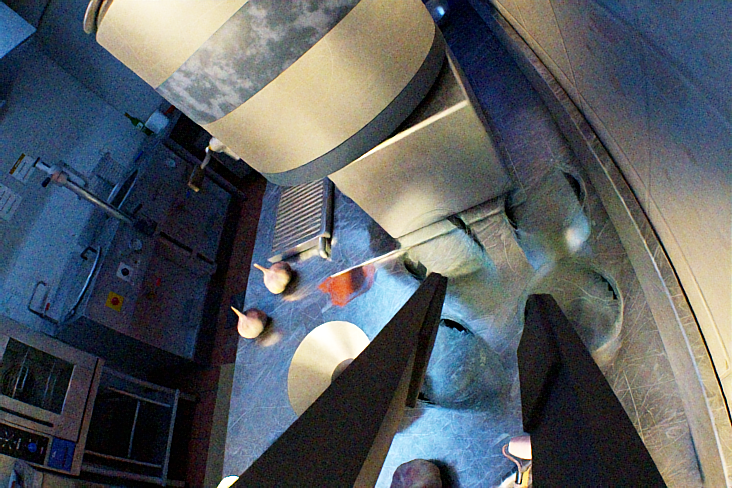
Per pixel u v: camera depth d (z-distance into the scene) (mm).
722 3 72
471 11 766
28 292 1872
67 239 2232
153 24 266
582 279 355
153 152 2330
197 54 293
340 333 456
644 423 248
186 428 1997
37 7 1999
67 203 2308
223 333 2246
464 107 359
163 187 2305
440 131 386
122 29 273
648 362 272
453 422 363
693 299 203
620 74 196
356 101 354
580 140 359
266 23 281
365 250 572
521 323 375
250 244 2584
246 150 414
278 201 781
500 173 434
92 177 2049
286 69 316
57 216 2210
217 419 1863
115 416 1901
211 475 1667
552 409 55
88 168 2542
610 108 251
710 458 167
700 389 180
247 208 2902
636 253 289
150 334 1971
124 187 2525
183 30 274
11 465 1360
